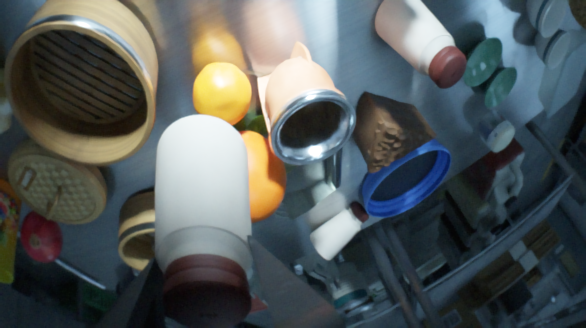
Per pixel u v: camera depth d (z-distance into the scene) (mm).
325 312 78
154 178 386
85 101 288
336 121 314
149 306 103
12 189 305
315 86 280
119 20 238
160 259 121
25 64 228
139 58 239
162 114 340
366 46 385
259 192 308
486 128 567
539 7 412
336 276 943
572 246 4118
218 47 322
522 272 662
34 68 244
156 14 281
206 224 124
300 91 275
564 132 3501
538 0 415
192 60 319
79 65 264
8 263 233
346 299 1122
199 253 113
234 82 300
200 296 99
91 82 277
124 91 296
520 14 461
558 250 4208
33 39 231
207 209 131
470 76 473
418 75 444
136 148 272
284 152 293
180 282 100
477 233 1029
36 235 301
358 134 434
